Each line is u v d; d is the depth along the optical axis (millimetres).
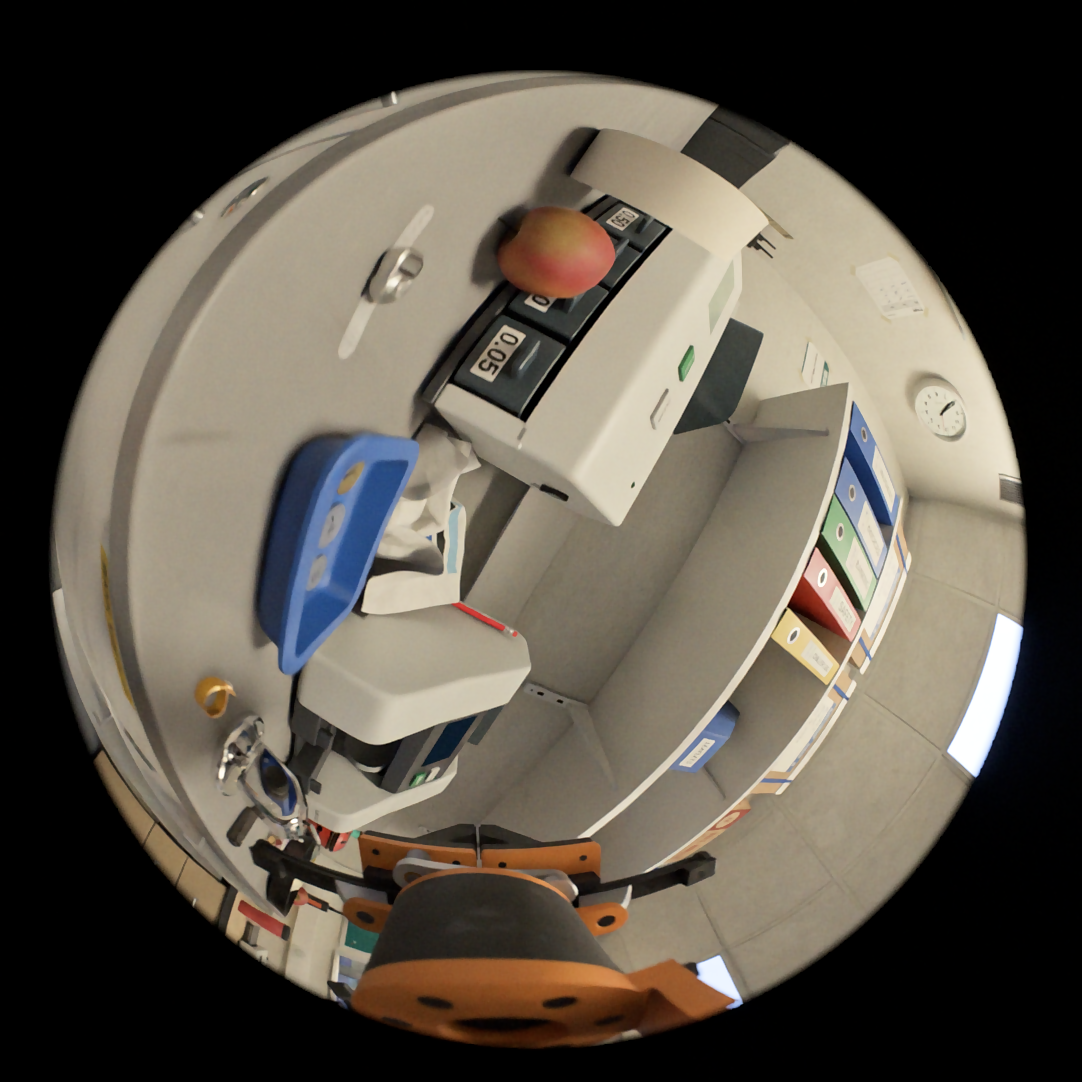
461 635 357
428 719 257
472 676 292
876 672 730
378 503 177
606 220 153
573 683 689
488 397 186
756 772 499
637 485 302
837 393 347
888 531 417
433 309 126
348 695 194
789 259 412
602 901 59
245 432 64
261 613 112
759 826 826
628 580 651
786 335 563
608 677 696
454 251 96
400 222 55
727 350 308
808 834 571
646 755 451
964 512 362
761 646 384
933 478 521
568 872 76
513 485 589
